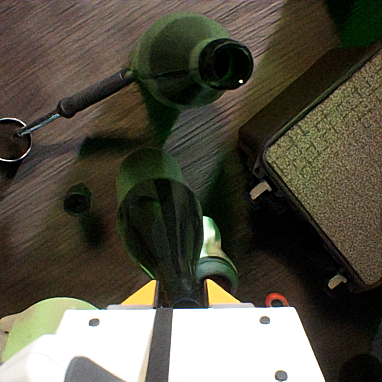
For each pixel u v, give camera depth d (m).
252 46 0.531
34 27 0.480
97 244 0.576
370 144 0.460
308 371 0.185
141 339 0.207
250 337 0.209
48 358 0.113
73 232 0.565
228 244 0.611
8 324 0.578
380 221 0.494
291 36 0.535
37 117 0.511
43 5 0.474
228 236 0.607
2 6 0.467
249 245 0.618
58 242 0.565
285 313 0.227
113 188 0.556
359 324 0.704
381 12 0.546
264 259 0.630
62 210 0.553
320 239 0.497
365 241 0.499
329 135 0.448
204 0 0.504
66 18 0.483
